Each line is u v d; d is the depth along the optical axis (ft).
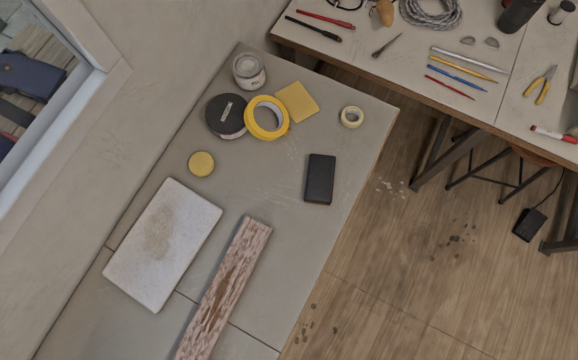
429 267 4.938
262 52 2.905
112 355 2.199
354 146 2.595
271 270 2.336
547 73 3.020
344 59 3.195
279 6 3.410
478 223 5.104
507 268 4.875
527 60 3.120
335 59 3.212
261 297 2.282
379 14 3.153
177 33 2.141
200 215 2.404
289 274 2.322
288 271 2.329
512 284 4.801
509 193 4.880
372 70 3.144
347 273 4.968
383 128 2.632
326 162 2.463
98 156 1.992
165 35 2.044
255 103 2.492
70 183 1.872
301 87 2.767
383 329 4.703
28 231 1.731
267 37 3.511
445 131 5.069
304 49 3.308
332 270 4.992
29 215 1.692
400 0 3.382
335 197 2.477
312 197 2.388
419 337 4.646
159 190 2.478
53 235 1.923
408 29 3.281
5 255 1.654
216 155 2.620
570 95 2.985
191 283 2.329
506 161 5.395
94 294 2.330
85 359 2.196
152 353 2.195
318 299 4.873
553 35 3.201
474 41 3.180
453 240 5.043
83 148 1.846
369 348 4.634
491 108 2.974
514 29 3.127
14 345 2.004
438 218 5.158
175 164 2.612
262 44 3.479
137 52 1.892
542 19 3.268
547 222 5.056
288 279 2.312
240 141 2.648
